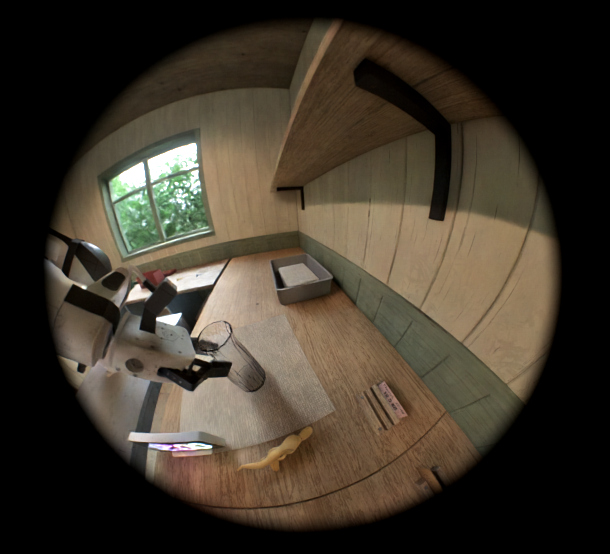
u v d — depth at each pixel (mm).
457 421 93
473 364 106
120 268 89
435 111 62
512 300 62
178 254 973
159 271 772
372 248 373
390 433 136
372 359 302
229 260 1154
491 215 80
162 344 101
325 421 185
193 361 127
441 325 186
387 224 295
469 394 96
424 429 116
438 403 149
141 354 72
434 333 197
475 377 95
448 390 142
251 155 816
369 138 195
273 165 905
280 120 716
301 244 1242
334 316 469
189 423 145
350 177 378
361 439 141
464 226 126
